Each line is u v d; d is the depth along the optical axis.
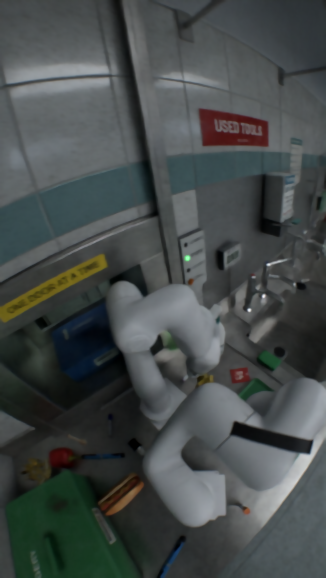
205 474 0.365
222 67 0.362
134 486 0.374
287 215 0.747
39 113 0.223
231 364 0.700
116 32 0.205
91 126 0.289
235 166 0.572
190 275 0.617
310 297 0.891
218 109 0.429
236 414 0.200
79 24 0.168
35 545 0.200
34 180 0.276
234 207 0.654
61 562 0.180
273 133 0.621
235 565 0.472
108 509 0.320
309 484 0.716
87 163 0.321
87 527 0.248
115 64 0.243
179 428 0.234
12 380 0.362
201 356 0.405
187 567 0.217
